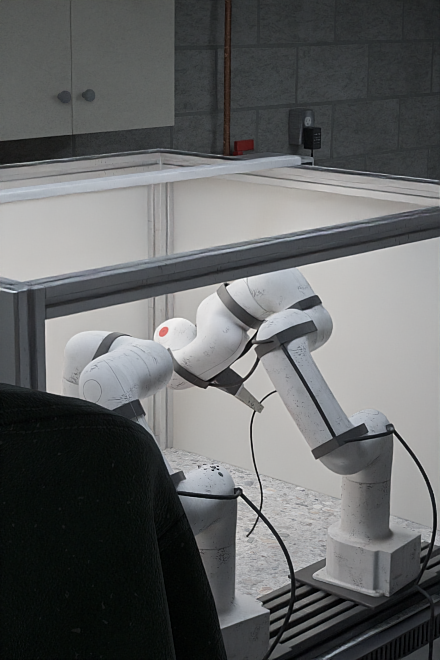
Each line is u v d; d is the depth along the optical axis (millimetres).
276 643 1948
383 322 2628
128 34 3690
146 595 550
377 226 2023
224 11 4415
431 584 2340
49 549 528
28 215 2720
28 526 521
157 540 605
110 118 3692
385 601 2204
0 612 514
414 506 2651
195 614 612
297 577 2290
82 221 2827
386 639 2183
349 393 2714
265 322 2167
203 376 2315
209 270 1785
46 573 528
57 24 3506
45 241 2763
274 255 1876
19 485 517
